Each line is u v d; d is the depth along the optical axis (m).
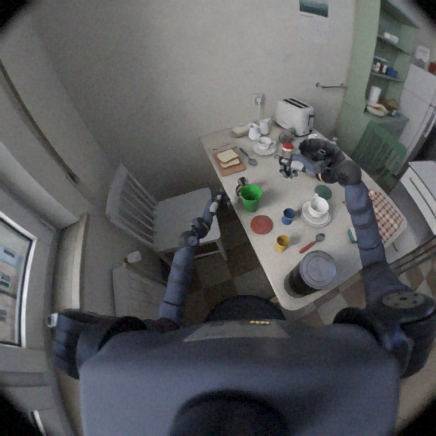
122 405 0.063
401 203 0.744
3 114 0.199
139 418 0.058
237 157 0.884
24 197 0.370
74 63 0.466
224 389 0.074
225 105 0.998
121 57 0.564
